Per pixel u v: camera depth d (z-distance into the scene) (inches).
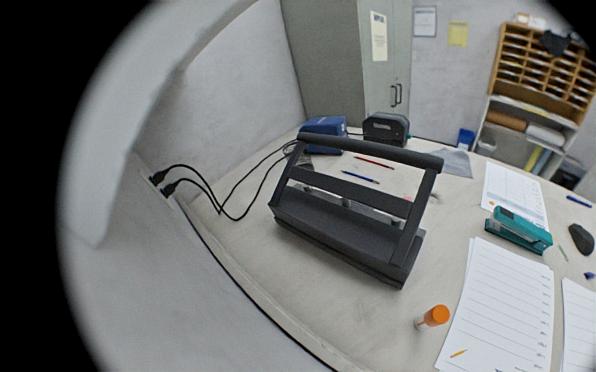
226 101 21.00
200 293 4.71
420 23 48.89
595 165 26.40
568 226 11.76
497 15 31.15
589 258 8.96
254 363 3.46
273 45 22.09
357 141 11.52
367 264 11.43
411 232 9.35
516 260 11.01
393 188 18.25
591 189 27.91
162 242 5.03
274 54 23.23
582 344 5.23
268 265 13.75
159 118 14.06
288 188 15.49
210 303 4.73
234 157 26.32
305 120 36.74
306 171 13.05
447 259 12.33
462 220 14.50
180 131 17.20
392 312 10.46
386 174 19.98
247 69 21.05
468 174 18.62
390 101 35.42
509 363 6.66
